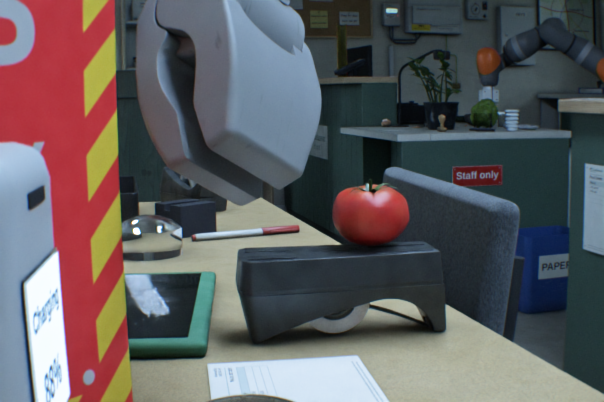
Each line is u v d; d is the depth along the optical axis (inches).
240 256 25.18
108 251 17.94
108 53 17.54
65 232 16.90
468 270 34.47
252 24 17.84
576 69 266.43
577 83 267.14
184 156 16.95
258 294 24.40
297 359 23.42
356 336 25.72
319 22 243.38
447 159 144.60
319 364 22.94
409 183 43.18
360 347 24.59
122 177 55.16
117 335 18.29
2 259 5.81
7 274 5.85
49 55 16.21
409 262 25.13
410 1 245.84
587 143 96.76
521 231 143.48
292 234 44.43
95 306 17.70
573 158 100.01
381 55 249.83
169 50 18.28
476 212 34.15
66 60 16.59
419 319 27.46
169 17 18.30
